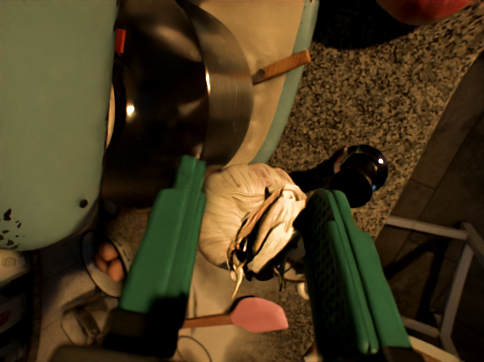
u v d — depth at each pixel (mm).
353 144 347
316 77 350
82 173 167
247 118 275
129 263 553
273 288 453
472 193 1021
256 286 468
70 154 154
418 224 1017
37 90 125
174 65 364
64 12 122
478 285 1085
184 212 93
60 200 161
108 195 291
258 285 466
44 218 156
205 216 128
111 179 314
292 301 441
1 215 142
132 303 68
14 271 494
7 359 590
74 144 154
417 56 293
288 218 116
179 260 81
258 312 460
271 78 339
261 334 488
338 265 97
